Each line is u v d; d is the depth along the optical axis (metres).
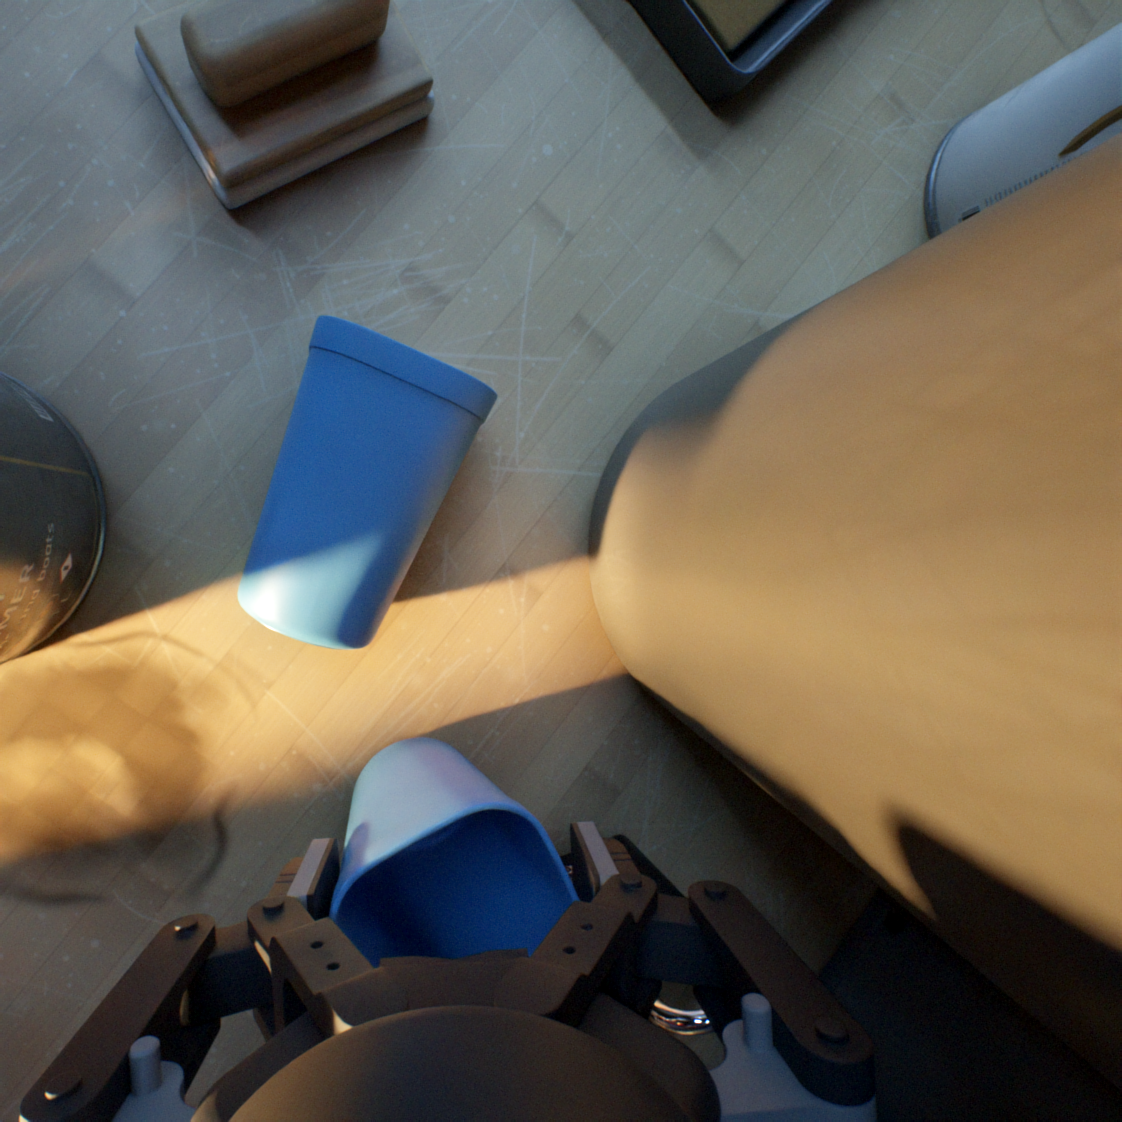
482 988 0.135
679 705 0.226
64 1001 0.260
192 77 0.235
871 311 0.137
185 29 0.212
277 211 0.264
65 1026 0.261
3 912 0.254
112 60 0.249
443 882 0.262
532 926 0.221
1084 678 0.070
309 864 0.191
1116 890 0.069
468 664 0.289
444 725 0.287
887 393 0.112
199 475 0.262
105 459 0.255
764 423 0.154
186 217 0.257
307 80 0.243
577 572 0.297
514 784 0.295
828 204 0.315
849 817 0.126
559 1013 0.116
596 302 0.293
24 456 0.190
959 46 0.327
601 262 0.293
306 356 0.269
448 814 0.188
